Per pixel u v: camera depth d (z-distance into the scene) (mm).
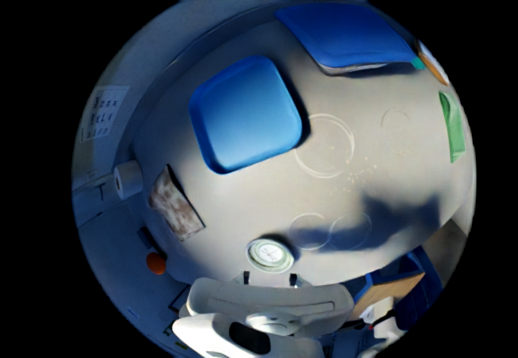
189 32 129
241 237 300
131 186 303
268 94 216
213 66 221
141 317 426
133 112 231
